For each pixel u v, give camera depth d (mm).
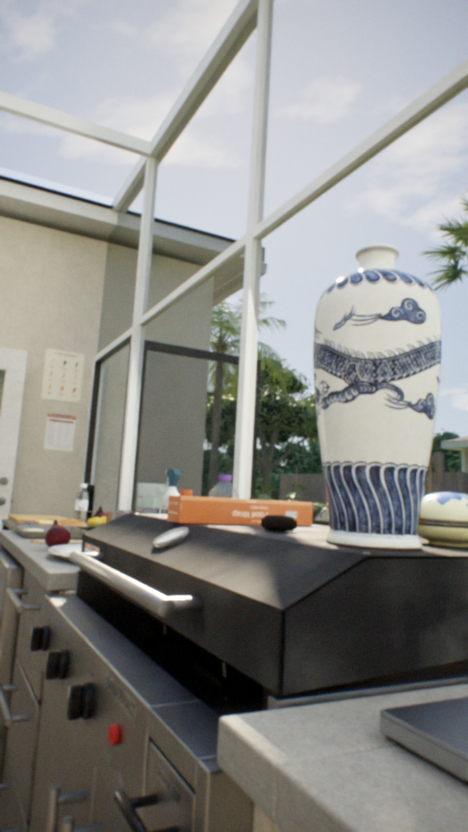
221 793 484
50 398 4395
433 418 708
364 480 681
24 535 1973
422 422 689
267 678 544
